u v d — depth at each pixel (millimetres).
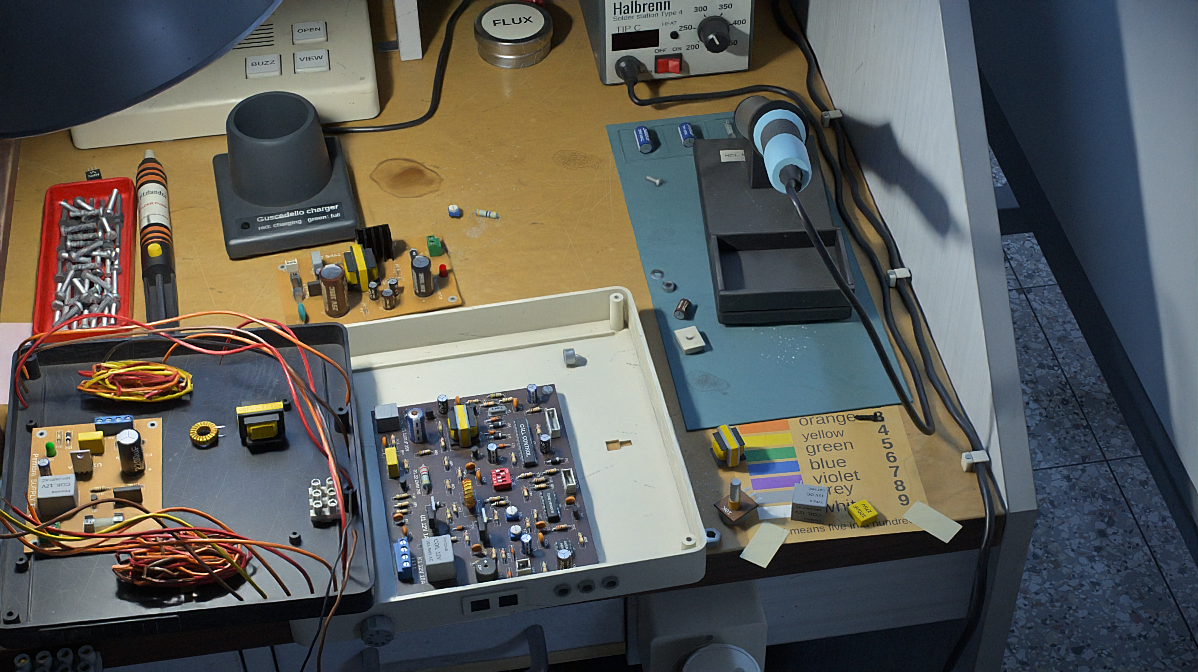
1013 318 2261
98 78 778
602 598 1007
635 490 1026
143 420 1012
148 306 1129
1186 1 979
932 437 1056
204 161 1252
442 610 952
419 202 1217
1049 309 2272
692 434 1060
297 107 1196
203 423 1010
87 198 1216
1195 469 1035
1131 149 1076
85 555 945
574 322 1124
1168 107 1017
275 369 1055
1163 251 1046
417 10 1308
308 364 1060
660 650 1017
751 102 1181
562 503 1008
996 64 1302
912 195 1126
